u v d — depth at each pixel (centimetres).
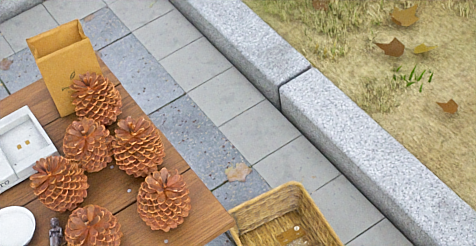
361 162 217.7
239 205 212.5
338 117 229.2
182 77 264.6
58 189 132.4
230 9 265.9
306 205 215.5
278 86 242.3
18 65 279.9
